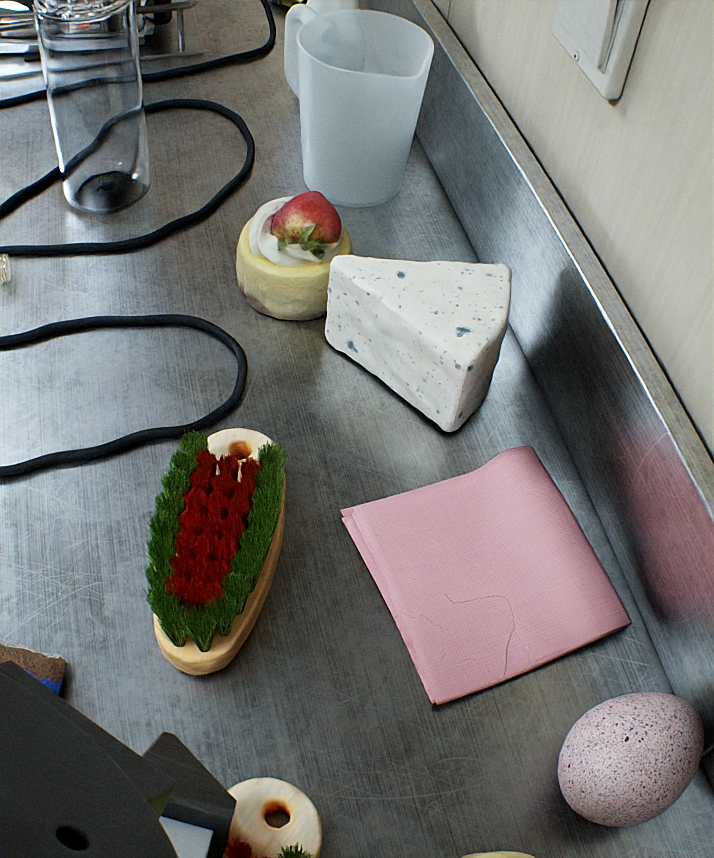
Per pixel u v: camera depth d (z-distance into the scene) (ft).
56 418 1.672
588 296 1.542
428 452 1.696
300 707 1.374
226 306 1.885
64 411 1.683
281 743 1.336
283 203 1.849
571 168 1.677
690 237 1.331
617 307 1.510
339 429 1.712
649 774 1.160
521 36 1.773
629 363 1.439
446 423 1.691
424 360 1.630
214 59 2.503
